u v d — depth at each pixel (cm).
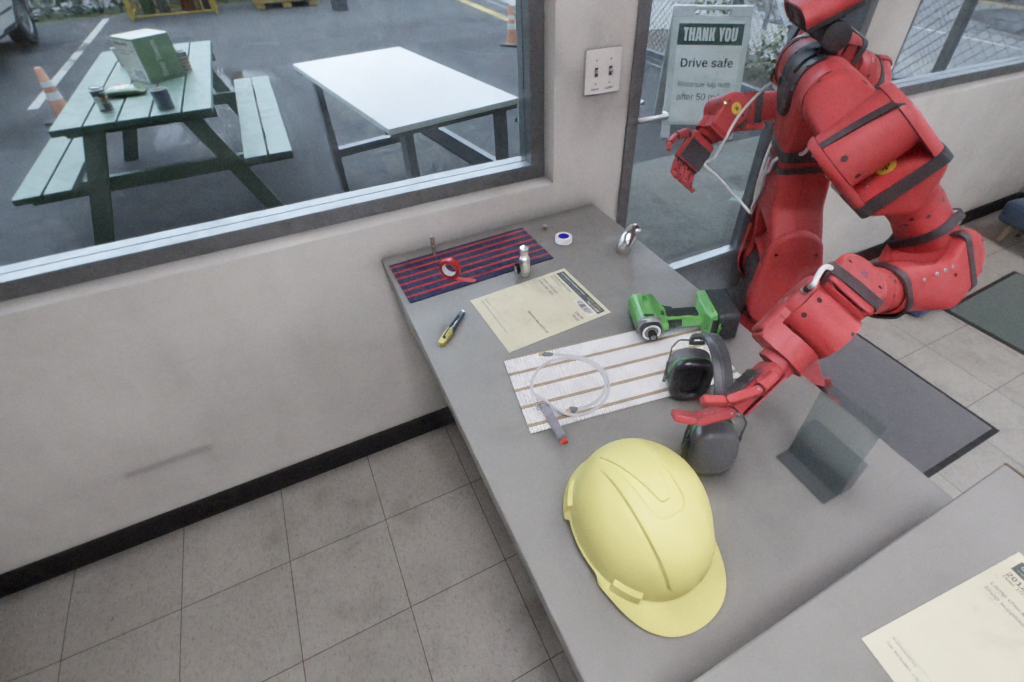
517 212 152.0
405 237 139.5
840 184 78.3
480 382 104.6
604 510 68.2
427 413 186.9
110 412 129.7
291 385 151.2
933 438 189.6
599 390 102.5
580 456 91.0
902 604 60.9
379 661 135.6
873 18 172.1
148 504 152.6
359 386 163.9
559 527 80.9
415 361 168.8
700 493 70.1
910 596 61.6
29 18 697.5
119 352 121.8
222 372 137.9
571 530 80.5
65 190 254.6
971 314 244.8
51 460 129.9
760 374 68.9
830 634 58.4
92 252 115.8
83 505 142.3
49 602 146.5
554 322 118.7
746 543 78.8
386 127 211.5
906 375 214.1
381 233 135.5
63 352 115.8
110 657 136.0
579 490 74.0
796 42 98.9
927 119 224.5
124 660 135.5
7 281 107.5
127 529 154.0
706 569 67.5
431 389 180.3
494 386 103.7
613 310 122.2
